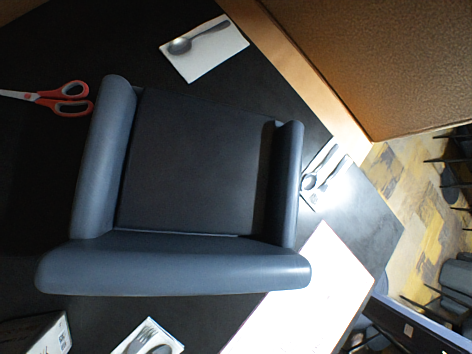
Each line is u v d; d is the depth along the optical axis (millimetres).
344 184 483
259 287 198
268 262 210
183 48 373
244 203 290
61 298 278
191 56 378
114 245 186
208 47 392
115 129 213
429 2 438
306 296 419
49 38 301
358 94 805
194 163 271
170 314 329
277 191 290
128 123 244
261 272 200
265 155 308
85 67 318
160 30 366
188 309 340
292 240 267
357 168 503
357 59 696
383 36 578
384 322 808
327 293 438
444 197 1867
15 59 282
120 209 237
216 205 276
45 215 282
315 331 420
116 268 159
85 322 286
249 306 377
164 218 252
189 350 333
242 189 291
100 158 201
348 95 847
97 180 199
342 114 905
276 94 440
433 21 462
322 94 874
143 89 259
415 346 667
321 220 449
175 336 328
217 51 397
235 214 284
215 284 183
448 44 474
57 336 245
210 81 391
